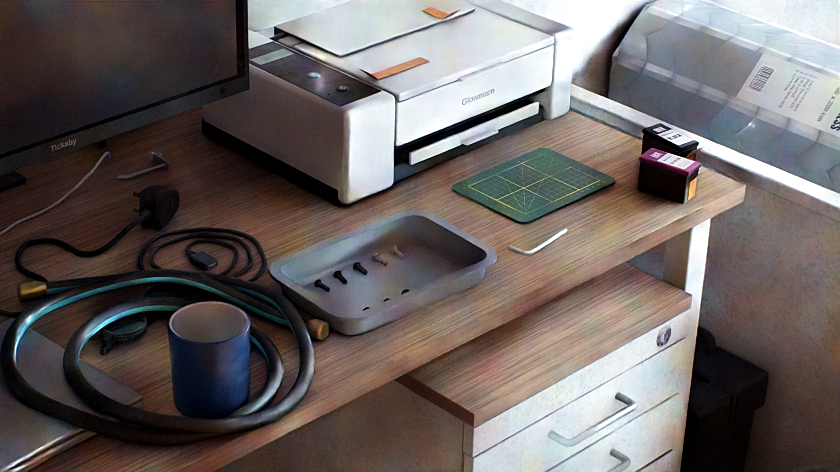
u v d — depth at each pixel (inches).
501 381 83.46
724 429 101.72
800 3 138.72
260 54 89.48
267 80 87.36
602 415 89.07
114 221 84.76
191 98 82.83
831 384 100.98
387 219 82.74
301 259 79.54
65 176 88.75
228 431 68.77
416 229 83.46
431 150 88.94
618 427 90.95
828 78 113.16
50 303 75.71
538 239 84.28
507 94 91.68
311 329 75.42
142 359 74.23
